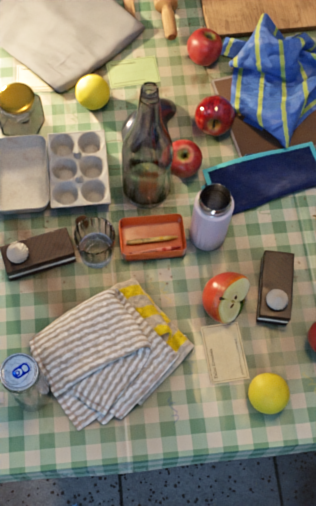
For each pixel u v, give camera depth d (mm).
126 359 1117
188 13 1466
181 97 1382
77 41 1412
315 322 1148
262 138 1344
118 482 1780
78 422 1123
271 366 1172
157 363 1128
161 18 1459
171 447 1116
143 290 1214
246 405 1145
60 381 1118
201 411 1140
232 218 1279
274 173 1311
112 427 1126
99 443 1116
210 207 1231
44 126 1348
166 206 1286
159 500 1764
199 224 1171
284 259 1204
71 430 1123
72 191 1279
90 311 1136
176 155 1258
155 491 1773
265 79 1395
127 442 1117
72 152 1290
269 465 1804
